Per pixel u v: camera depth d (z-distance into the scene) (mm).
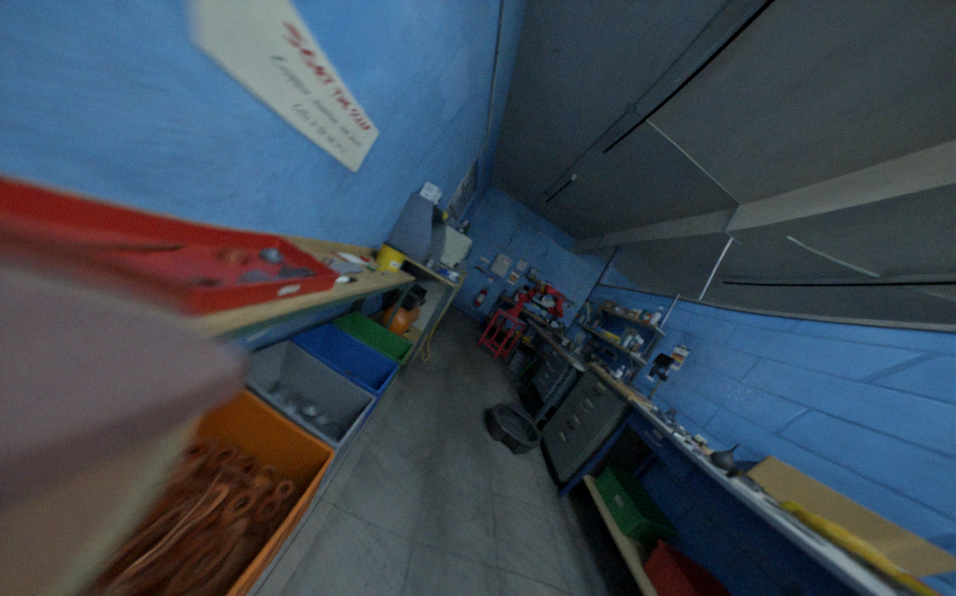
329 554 532
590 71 1282
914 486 750
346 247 1072
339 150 664
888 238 1387
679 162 1523
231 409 547
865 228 1363
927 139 1061
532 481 1345
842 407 841
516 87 1801
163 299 232
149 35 294
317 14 393
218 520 433
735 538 874
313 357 885
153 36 295
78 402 68
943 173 1010
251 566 318
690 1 914
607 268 3364
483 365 2892
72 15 273
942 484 739
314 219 760
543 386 2077
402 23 544
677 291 3857
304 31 383
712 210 1709
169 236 338
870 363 856
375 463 930
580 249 4600
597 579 856
